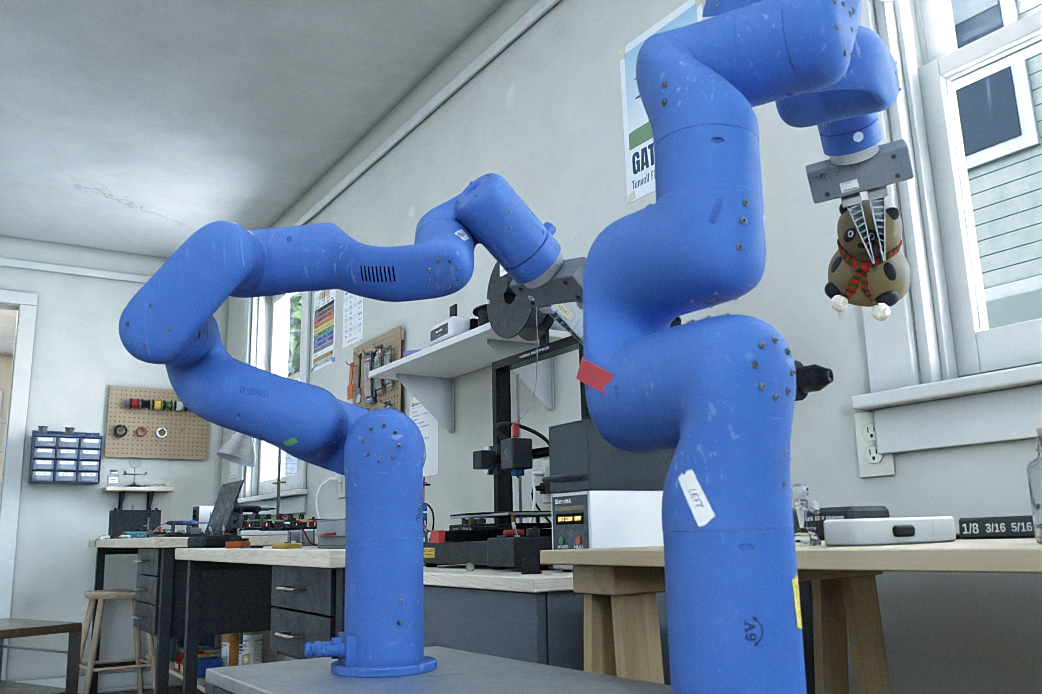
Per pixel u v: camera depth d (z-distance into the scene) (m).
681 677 0.614
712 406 0.621
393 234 3.387
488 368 2.687
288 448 1.096
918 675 1.427
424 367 2.674
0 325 6.767
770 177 1.802
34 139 3.672
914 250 1.510
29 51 3.010
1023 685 1.284
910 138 1.564
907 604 1.456
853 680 1.528
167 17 2.845
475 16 2.895
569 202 2.405
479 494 2.662
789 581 0.615
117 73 3.176
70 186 4.171
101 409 4.926
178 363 1.084
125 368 5.036
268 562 2.194
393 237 3.385
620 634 1.117
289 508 4.065
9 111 3.425
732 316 0.653
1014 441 1.333
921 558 0.742
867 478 1.545
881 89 0.983
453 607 1.499
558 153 2.473
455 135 3.023
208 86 3.291
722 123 0.681
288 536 3.215
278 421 1.077
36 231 4.756
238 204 4.462
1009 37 1.461
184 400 1.116
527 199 2.589
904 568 0.755
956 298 1.501
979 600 1.354
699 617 0.607
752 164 0.685
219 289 1.026
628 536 1.430
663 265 0.684
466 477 2.738
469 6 2.839
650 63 0.731
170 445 5.070
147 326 1.016
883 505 1.513
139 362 5.083
